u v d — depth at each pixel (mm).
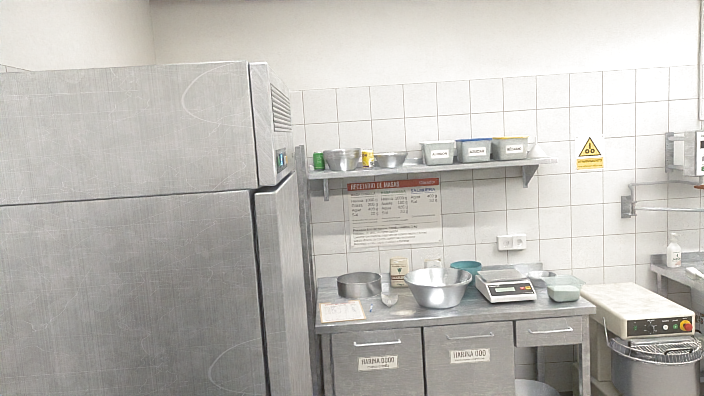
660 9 3281
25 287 1220
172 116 1189
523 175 3358
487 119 3317
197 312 1242
